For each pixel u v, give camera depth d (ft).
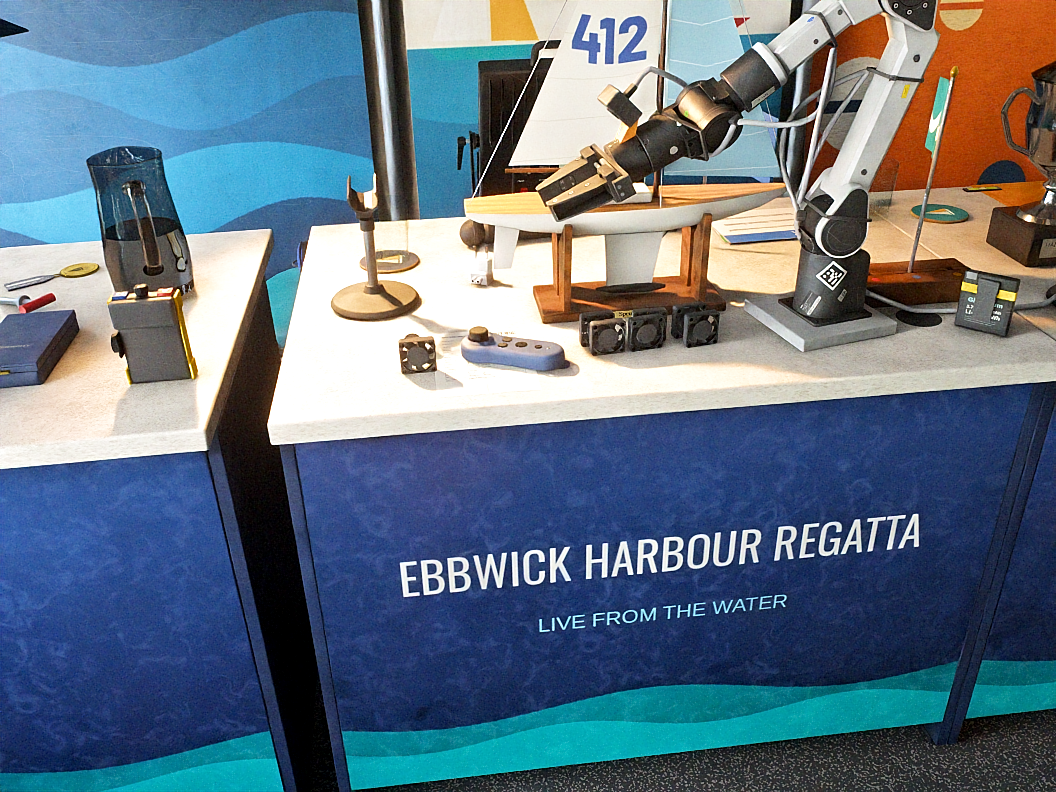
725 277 4.725
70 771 4.516
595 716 4.769
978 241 5.085
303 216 7.591
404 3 6.944
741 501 4.224
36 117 7.005
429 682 4.521
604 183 3.609
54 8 6.685
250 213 7.528
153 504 3.864
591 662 4.586
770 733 4.989
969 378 3.854
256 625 4.229
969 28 7.869
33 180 7.212
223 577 4.081
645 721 4.830
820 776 5.096
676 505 4.191
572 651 4.536
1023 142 8.250
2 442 3.508
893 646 4.786
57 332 4.101
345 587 4.187
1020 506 4.438
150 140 7.178
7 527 3.833
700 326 4.014
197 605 4.136
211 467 3.815
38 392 3.844
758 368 3.869
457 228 5.460
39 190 7.251
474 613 4.349
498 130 6.131
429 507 4.036
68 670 4.222
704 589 4.448
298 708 5.008
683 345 4.069
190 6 6.783
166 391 3.815
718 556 4.362
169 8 6.773
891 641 4.767
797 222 4.092
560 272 4.290
